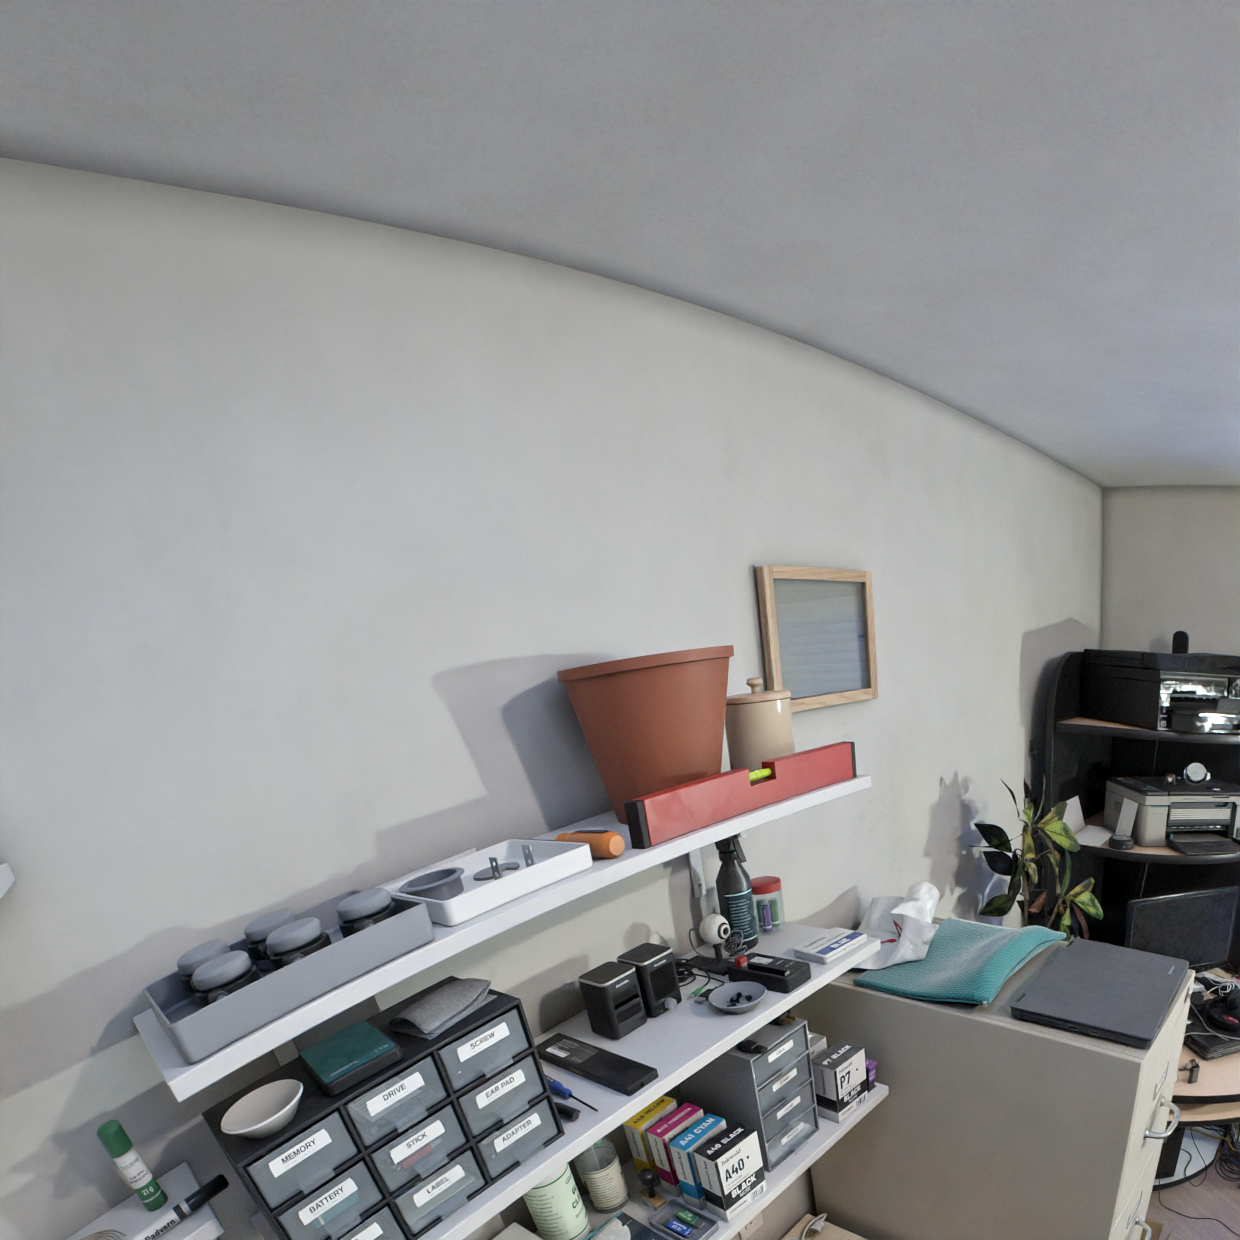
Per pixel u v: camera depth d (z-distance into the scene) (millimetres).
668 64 292
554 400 638
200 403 372
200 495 411
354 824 667
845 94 343
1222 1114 2069
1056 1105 1174
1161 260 593
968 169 448
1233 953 2544
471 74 264
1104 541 2061
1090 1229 1268
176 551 417
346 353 444
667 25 257
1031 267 642
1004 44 288
